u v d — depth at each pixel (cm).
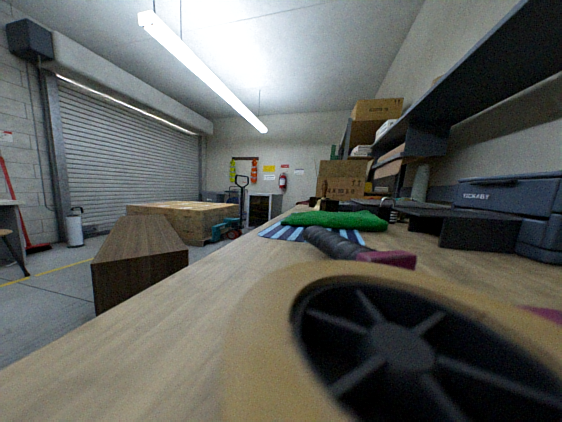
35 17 190.5
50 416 6.6
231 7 172.2
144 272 90.5
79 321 100.7
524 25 40.1
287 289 8.2
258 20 184.7
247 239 29.6
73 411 6.8
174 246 104.4
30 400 7.1
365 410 5.4
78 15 186.4
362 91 309.9
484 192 32.8
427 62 143.2
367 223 37.2
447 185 97.5
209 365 8.7
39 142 202.8
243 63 250.1
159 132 334.2
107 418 6.6
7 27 171.3
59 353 9.0
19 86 186.2
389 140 134.0
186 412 6.9
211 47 223.2
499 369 6.3
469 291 8.6
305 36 202.0
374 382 5.4
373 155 162.0
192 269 18.4
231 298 13.9
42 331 93.2
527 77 57.6
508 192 28.5
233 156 460.8
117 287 85.3
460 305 7.7
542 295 15.9
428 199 121.5
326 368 6.9
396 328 6.9
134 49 231.2
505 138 72.2
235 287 15.4
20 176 192.6
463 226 27.8
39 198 207.0
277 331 5.8
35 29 169.6
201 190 458.5
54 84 202.0
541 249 23.7
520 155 65.8
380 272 10.3
